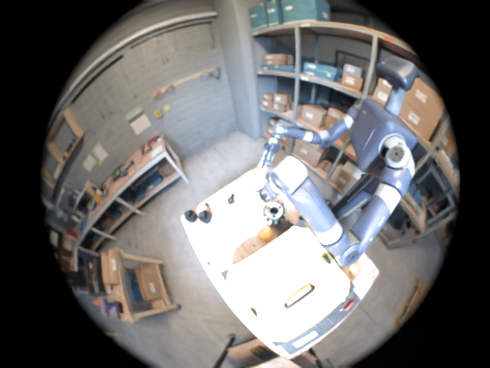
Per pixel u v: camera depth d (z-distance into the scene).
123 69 0.570
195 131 2.070
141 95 1.042
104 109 0.711
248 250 0.558
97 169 1.040
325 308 0.236
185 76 1.277
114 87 0.644
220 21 0.718
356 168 1.074
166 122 1.604
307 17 0.337
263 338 0.264
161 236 1.424
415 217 0.438
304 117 1.377
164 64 0.941
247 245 0.573
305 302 0.261
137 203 1.554
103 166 1.123
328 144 0.647
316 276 0.311
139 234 1.446
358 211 1.222
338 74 0.679
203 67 1.322
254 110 1.868
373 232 0.207
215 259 0.542
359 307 0.550
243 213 0.677
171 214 1.625
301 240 0.414
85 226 0.720
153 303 0.672
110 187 1.103
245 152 2.179
